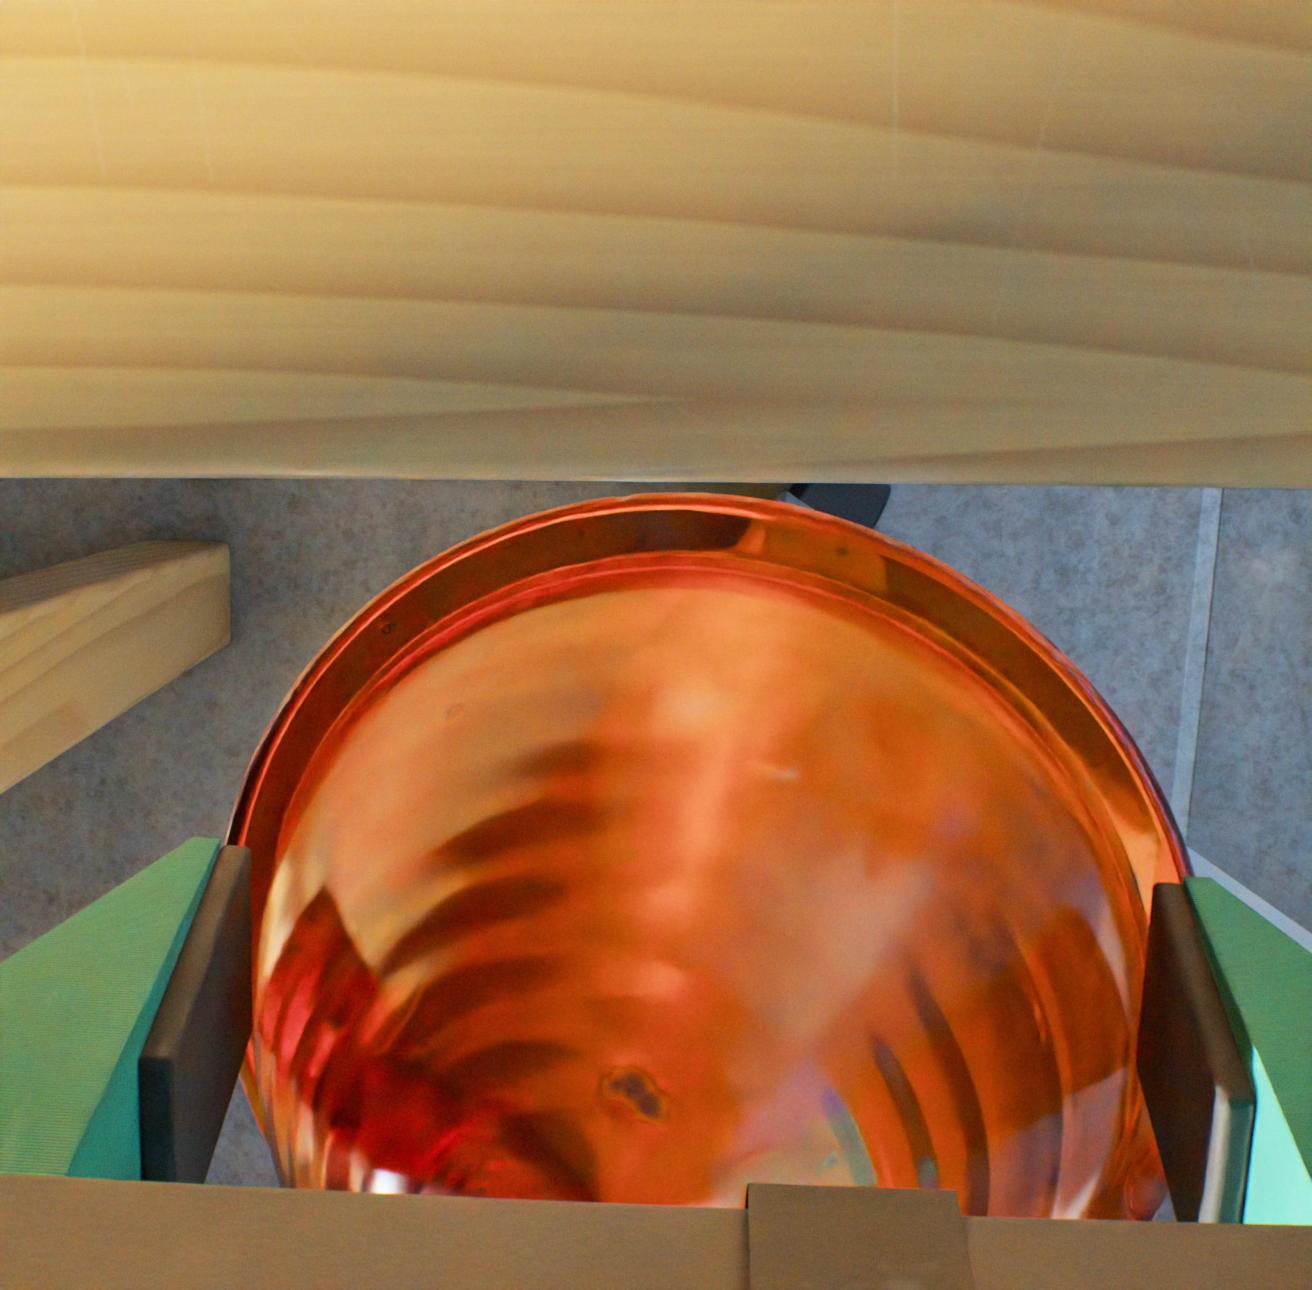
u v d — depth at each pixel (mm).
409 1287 116
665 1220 122
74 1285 115
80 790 1072
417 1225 121
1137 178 281
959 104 280
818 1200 122
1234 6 277
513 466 290
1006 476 287
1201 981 191
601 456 289
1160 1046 199
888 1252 117
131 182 287
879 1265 116
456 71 283
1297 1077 173
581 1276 118
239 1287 116
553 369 288
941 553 1036
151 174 287
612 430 288
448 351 288
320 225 286
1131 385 284
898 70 280
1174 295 282
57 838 1076
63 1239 119
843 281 284
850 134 282
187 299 289
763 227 284
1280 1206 167
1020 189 282
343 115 284
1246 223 281
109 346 290
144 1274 116
